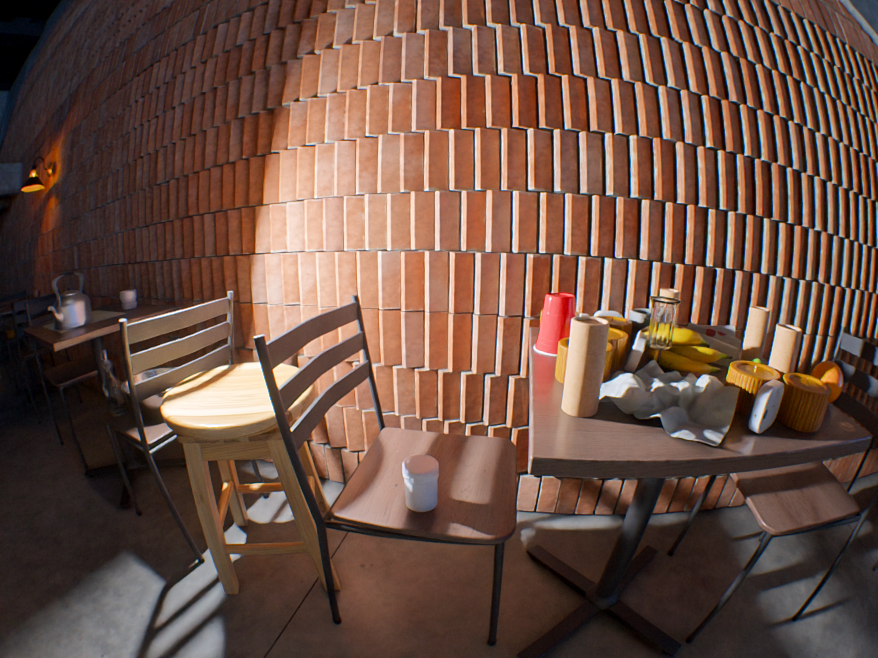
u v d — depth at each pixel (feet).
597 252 3.122
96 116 4.371
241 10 3.301
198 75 3.663
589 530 3.509
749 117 2.385
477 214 3.351
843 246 2.305
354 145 3.487
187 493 3.750
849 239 2.272
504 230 3.333
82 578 1.752
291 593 2.619
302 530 2.592
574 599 2.587
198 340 2.970
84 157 4.704
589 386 1.459
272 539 3.304
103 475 3.536
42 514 2.217
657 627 1.954
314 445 4.415
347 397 4.127
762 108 2.341
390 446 2.932
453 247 3.491
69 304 2.742
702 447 1.146
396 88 3.192
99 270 5.042
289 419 2.422
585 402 1.477
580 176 3.053
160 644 1.543
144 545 2.645
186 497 3.669
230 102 3.632
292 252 3.989
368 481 2.451
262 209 3.850
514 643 2.185
